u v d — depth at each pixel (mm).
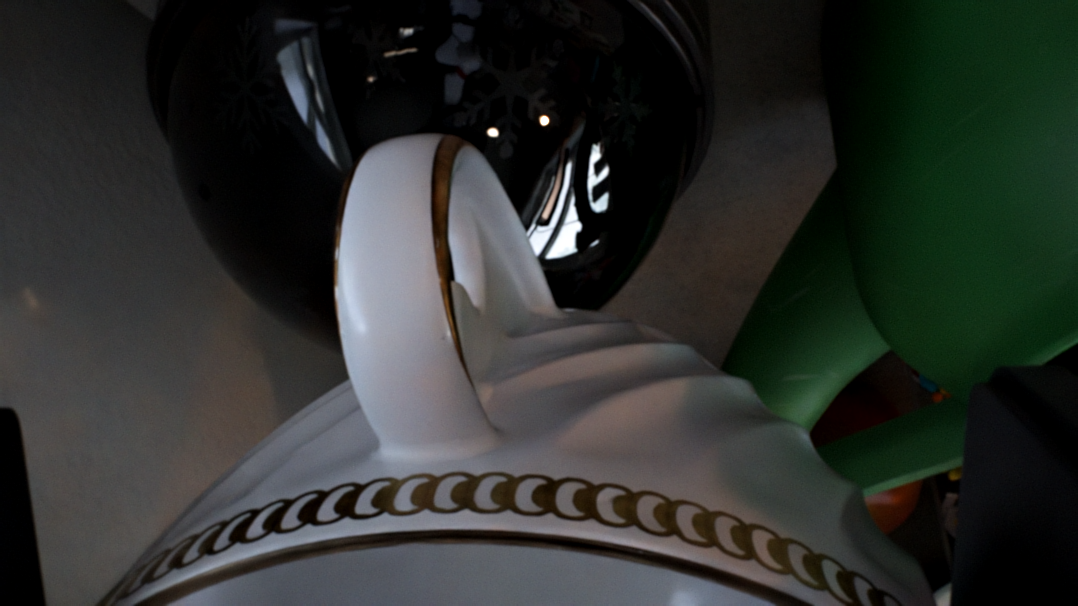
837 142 337
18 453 112
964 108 277
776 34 369
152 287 370
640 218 263
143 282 367
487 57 235
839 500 106
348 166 237
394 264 89
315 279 252
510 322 125
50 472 325
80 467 332
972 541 116
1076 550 95
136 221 372
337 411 115
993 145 268
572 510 88
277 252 251
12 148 346
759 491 100
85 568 324
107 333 352
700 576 86
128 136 380
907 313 299
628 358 120
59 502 324
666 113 261
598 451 98
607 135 247
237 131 245
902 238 292
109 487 337
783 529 94
